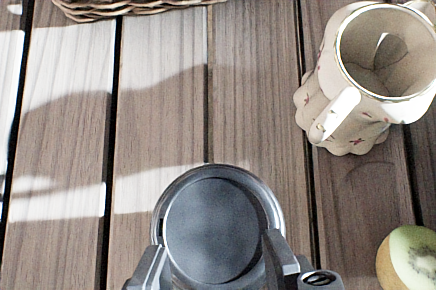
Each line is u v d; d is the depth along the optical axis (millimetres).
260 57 321
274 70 318
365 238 284
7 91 314
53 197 292
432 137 303
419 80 245
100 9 326
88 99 313
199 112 309
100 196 293
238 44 325
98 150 302
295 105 306
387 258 241
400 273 233
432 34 226
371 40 266
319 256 288
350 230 286
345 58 295
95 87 315
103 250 289
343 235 285
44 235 285
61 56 323
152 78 317
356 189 293
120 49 346
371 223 286
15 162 301
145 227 286
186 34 327
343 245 283
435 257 250
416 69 254
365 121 235
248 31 328
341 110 207
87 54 323
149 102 311
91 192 293
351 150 292
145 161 299
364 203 290
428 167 297
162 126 306
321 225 288
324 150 302
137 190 293
